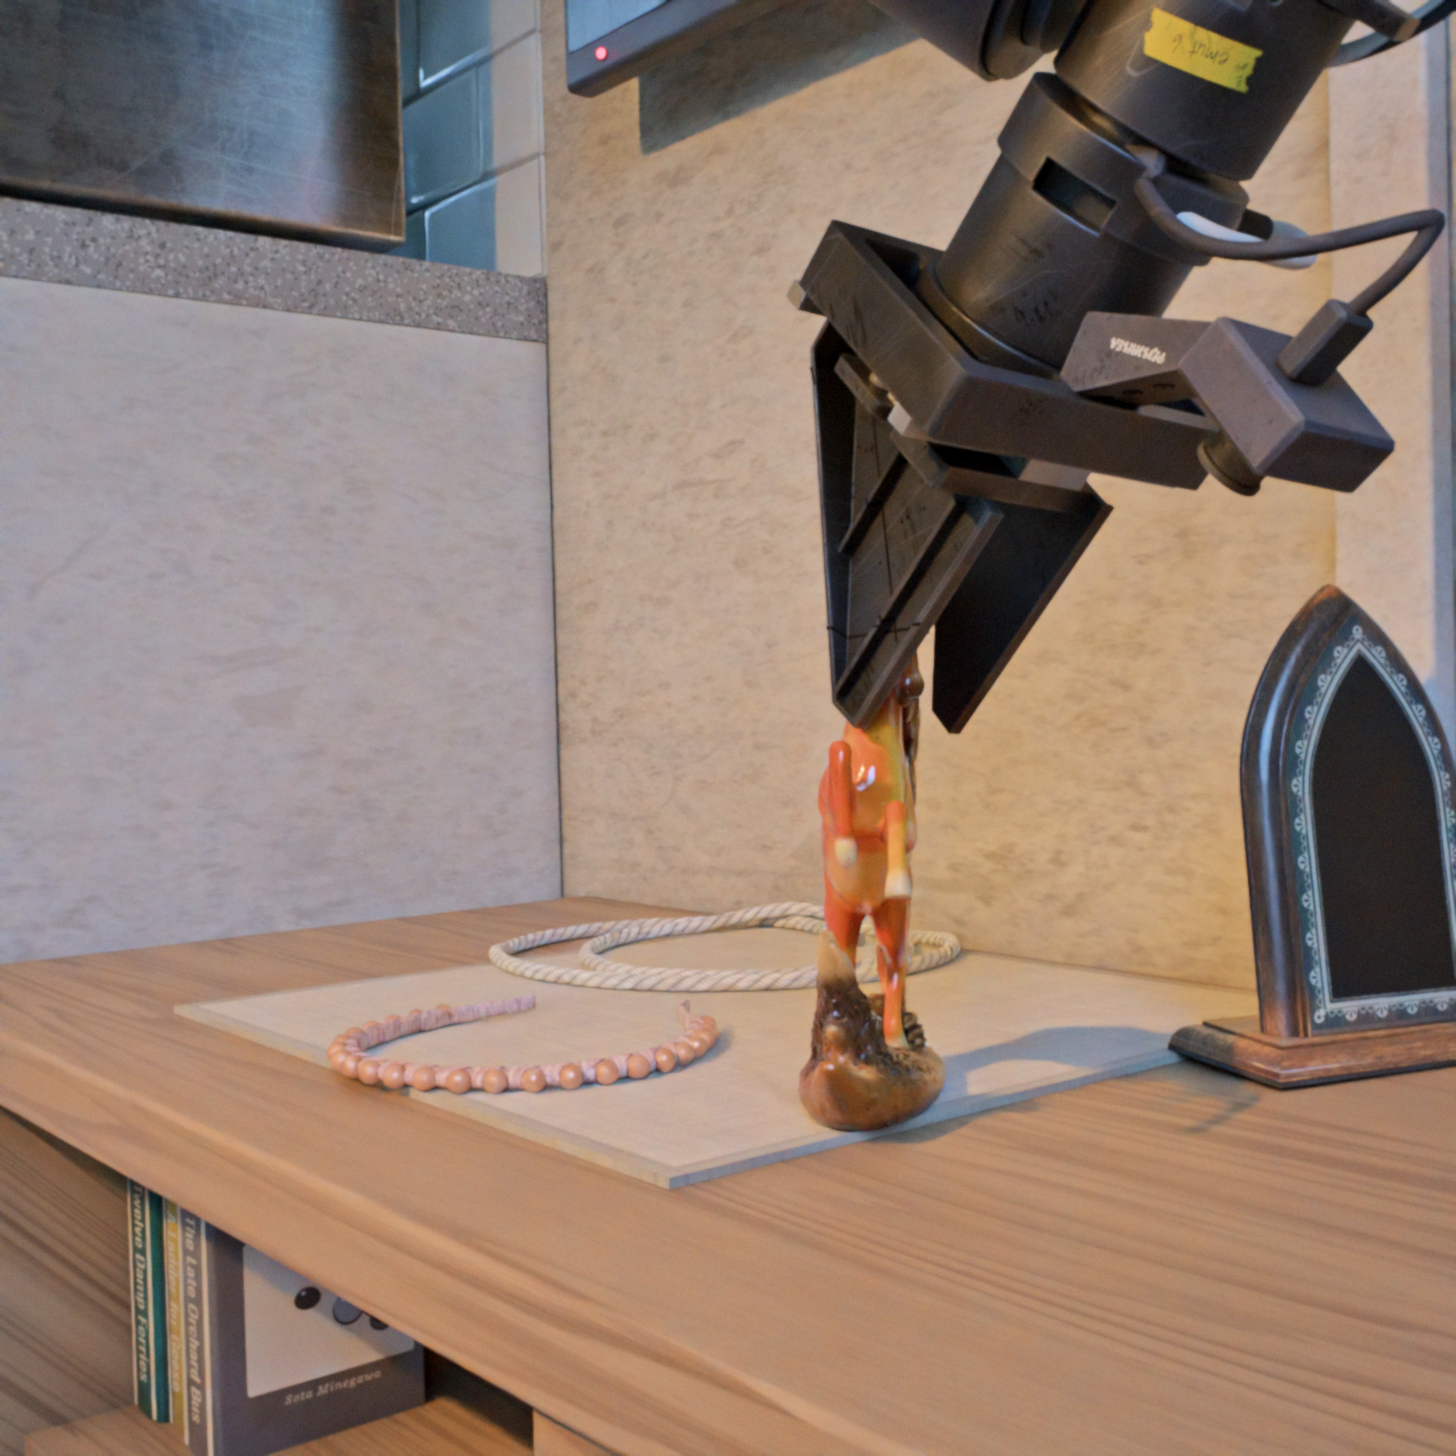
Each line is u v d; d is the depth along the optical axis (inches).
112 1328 34.71
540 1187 17.90
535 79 43.13
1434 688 24.87
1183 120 15.38
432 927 37.75
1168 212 15.06
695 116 38.52
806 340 35.95
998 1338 13.50
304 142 39.83
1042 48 16.47
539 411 43.19
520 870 42.92
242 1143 20.01
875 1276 14.97
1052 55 30.66
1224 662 28.36
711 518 38.61
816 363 18.31
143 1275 34.16
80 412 36.08
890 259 17.58
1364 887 22.50
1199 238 14.63
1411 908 22.77
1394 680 23.14
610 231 41.18
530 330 43.01
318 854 39.51
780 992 28.07
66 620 35.92
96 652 36.31
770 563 37.11
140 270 36.85
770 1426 12.62
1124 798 30.04
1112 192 15.70
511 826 42.75
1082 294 16.31
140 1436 33.37
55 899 35.81
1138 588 29.64
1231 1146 18.77
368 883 40.30
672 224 39.31
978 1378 12.74
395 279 40.66
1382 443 14.84
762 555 37.30
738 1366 13.08
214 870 37.96
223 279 38.01
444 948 34.63
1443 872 23.07
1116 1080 21.95
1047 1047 23.41
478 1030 25.57
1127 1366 12.89
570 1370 14.66
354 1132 20.33
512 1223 16.72
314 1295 32.98
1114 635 30.08
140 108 37.43
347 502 39.91
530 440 43.03
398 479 40.74
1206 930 28.83
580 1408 14.56
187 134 38.09
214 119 38.48
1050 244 16.17
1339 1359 12.92
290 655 39.05
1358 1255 15.19
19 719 35.34
